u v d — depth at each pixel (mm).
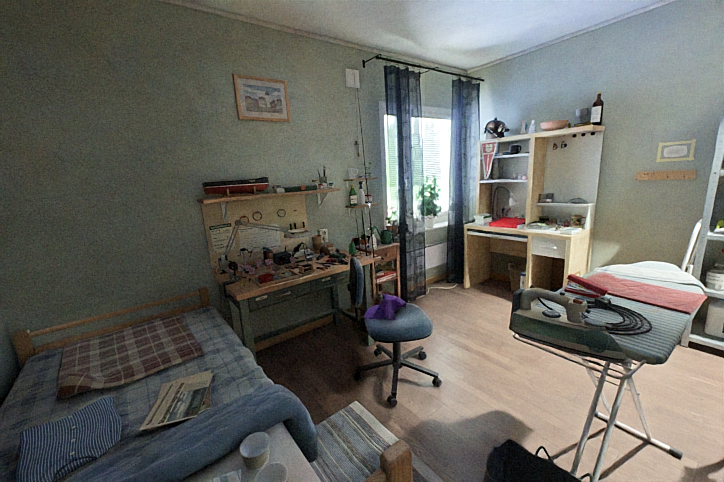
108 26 1766
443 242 3738
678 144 2422
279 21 2257
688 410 1736
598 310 1069
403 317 2013
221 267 2265
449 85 3532
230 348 1593
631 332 926
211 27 2060
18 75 1595
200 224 2172
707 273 2186
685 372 2032
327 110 2647
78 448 1019
